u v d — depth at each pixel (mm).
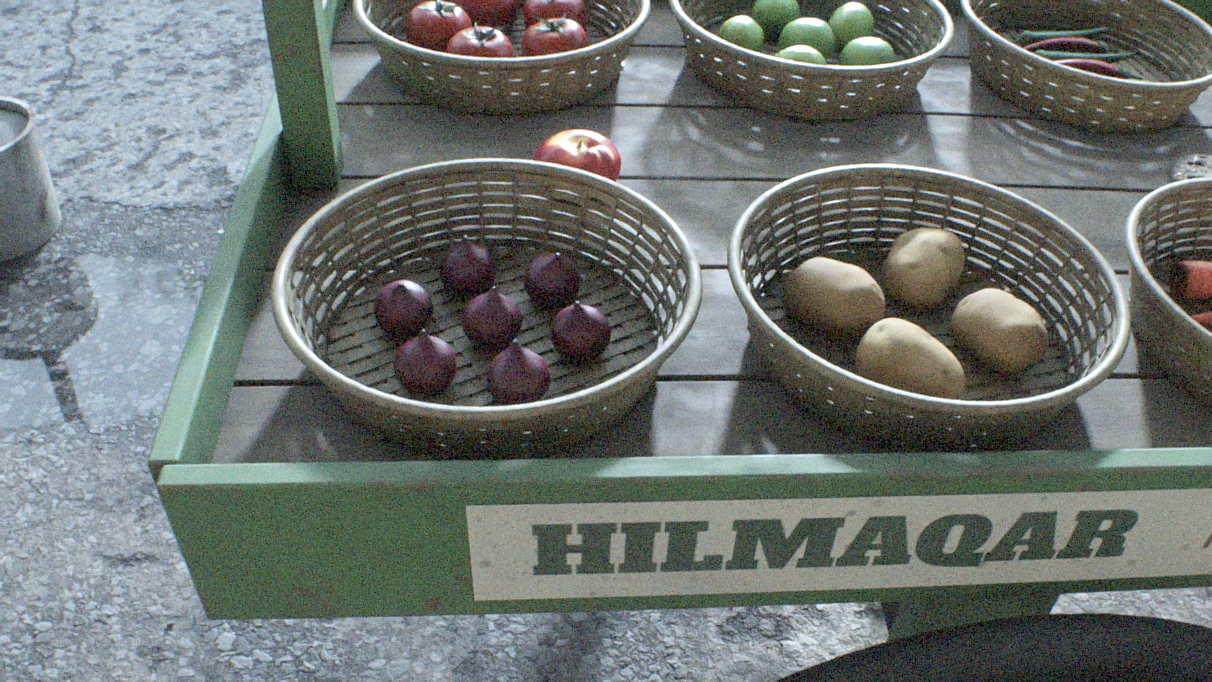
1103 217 887
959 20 1144
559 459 589
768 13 1034
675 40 1054
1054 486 620
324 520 583
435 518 590
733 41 988
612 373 703
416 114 921
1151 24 1099
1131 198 913
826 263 734
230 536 585
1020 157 945
